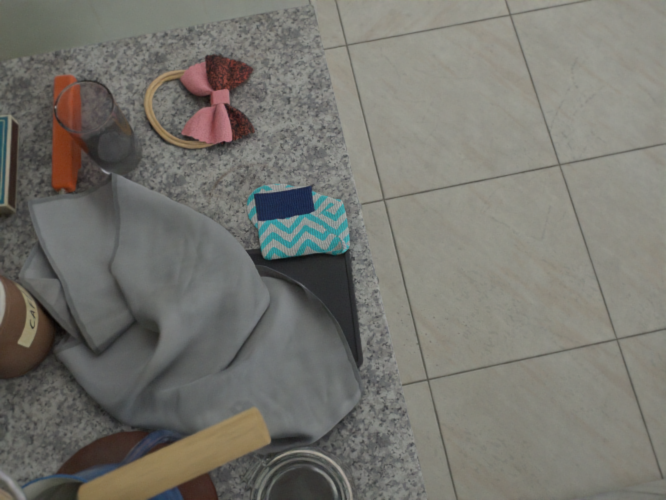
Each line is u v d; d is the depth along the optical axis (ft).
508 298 5.292
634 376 5.110
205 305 2.215
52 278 2.257
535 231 5.449
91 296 2.285
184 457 1.041
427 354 5.171
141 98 2.568
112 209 2.433
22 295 2.108
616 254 5.388
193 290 2.217
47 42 3.393
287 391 2.235
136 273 2.316
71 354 2.250
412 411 5.050
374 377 2.259
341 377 2.233
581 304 5.273
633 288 5.307
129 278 2.300
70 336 2.300
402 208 5.515
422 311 5.268
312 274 2.354
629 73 5.856
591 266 5.361
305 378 2.248
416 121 5.740
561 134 5.694
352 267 2.369
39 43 3.387
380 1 6.088
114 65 2.610
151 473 1.038
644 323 5.226
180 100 2.564
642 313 5.249
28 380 2.265
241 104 2.557
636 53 5.913
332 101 2.557
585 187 5.555
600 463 4.932
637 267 5.355
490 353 5.169
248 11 3.485
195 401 2.135
